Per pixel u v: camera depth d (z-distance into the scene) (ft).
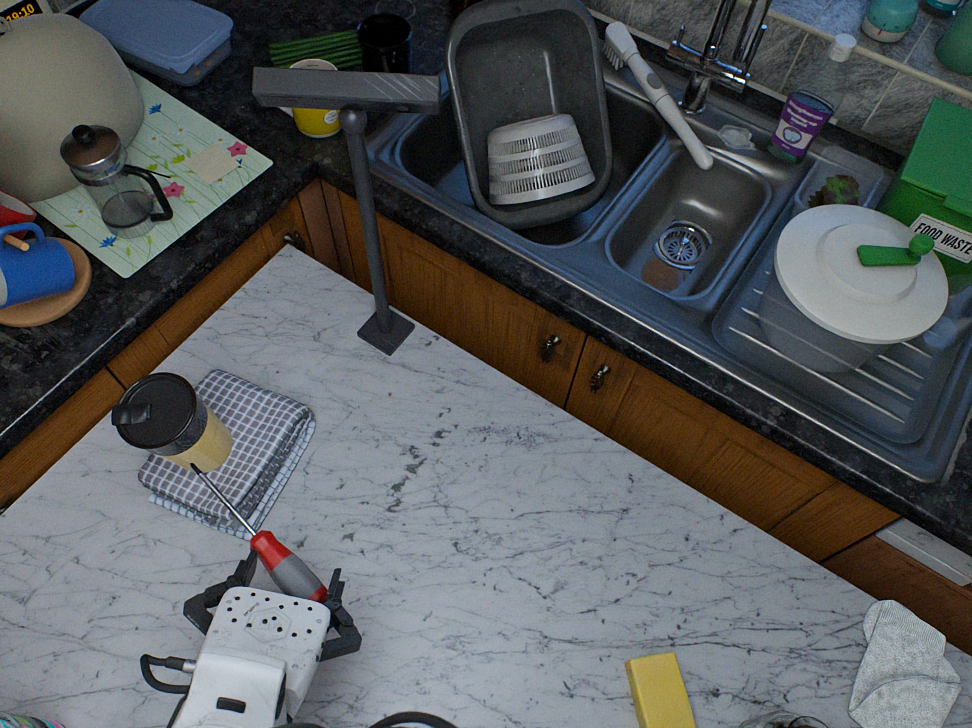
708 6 3.987
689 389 3.262
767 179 3.826
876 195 3.831
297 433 2.900
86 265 3.307
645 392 3.693
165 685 1.854
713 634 2.743
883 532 3.369
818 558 3.857
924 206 3.139
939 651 2.696
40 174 3.391
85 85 3.350
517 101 4.160
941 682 2.598
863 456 3.043
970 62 3.558
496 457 3.062
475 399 3.194
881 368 3.301
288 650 1.997
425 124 3.968
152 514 2.880
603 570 2.845
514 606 2.763
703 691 2.642
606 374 3.743
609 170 4.022
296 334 3.321
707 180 4.025
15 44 3.153
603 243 3.566
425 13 4.383
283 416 2.853
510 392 3.218
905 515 3.015
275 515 2.899
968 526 2.910
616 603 2.784
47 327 3.190
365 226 2.645
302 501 2.932
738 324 3.388
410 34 3.758
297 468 3.001
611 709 2.600
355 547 2.849
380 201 3.648
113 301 3.271
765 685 2.661
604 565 2.855
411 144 3.938
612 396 3.874
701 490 4.113
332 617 2.255
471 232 3.554
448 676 2.631
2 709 2.518
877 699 2.579
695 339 3.310
